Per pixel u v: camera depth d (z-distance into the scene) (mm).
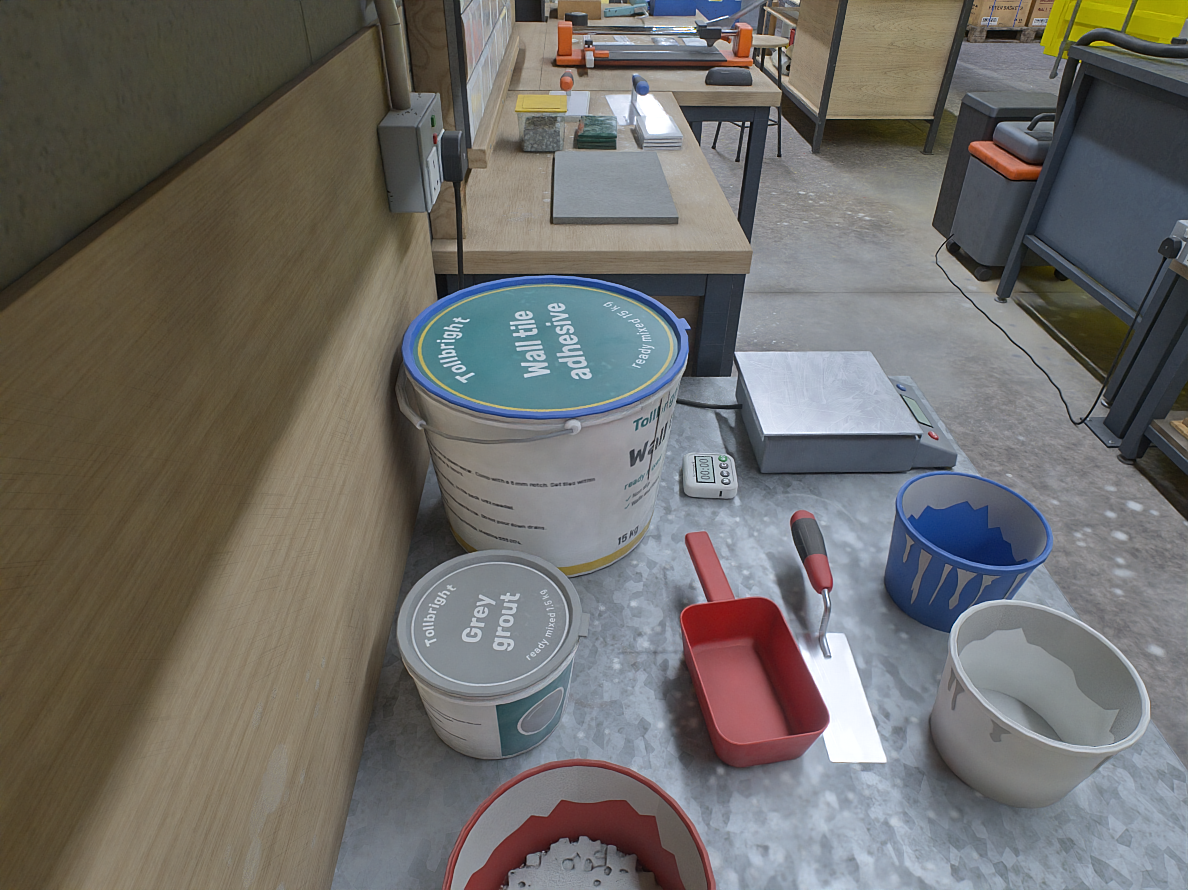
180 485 351
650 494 819
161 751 332
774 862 583
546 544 775
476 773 638
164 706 335
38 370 257
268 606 452
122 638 304
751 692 703
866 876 576
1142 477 2083
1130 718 582
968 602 726
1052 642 657
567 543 777
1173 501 2003
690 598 797
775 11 5521
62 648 268
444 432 719
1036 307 2921
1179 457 1937
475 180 1282
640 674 720
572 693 702
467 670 592
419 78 941
